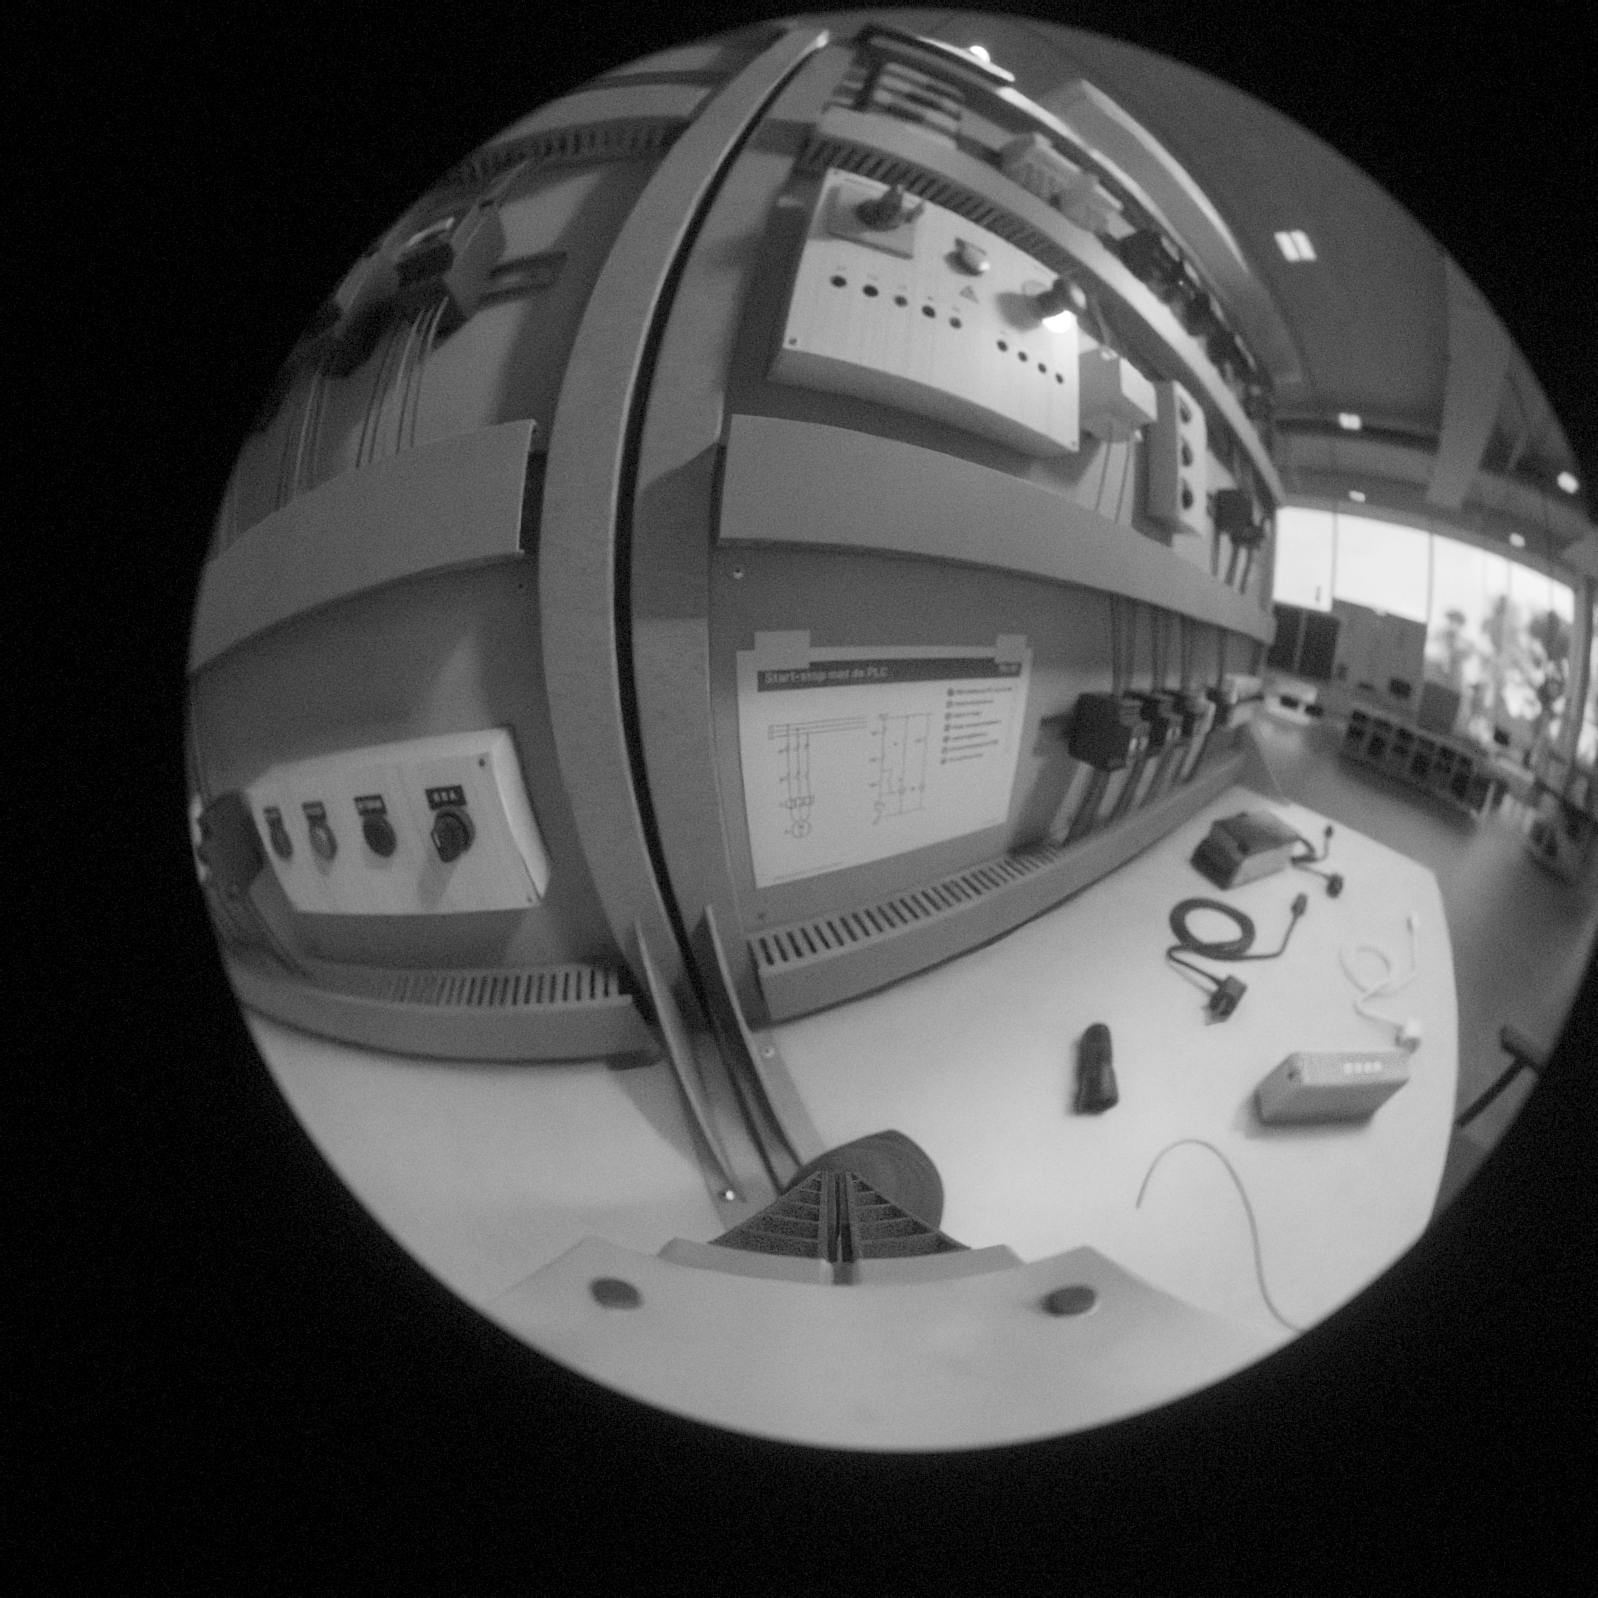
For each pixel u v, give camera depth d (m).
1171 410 0.352
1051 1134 0.218
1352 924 0.368
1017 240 0.199
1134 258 0.263
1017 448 0.302
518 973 0.201
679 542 0.187
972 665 0.354
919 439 0.264
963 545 0.250
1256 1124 0.165
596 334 0.112
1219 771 0.745
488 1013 0.152
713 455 0.179
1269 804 0.811
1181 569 0.411
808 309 0.153
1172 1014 0.322
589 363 0.119
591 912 0.239
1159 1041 0.292
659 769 0.218
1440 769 2.392
